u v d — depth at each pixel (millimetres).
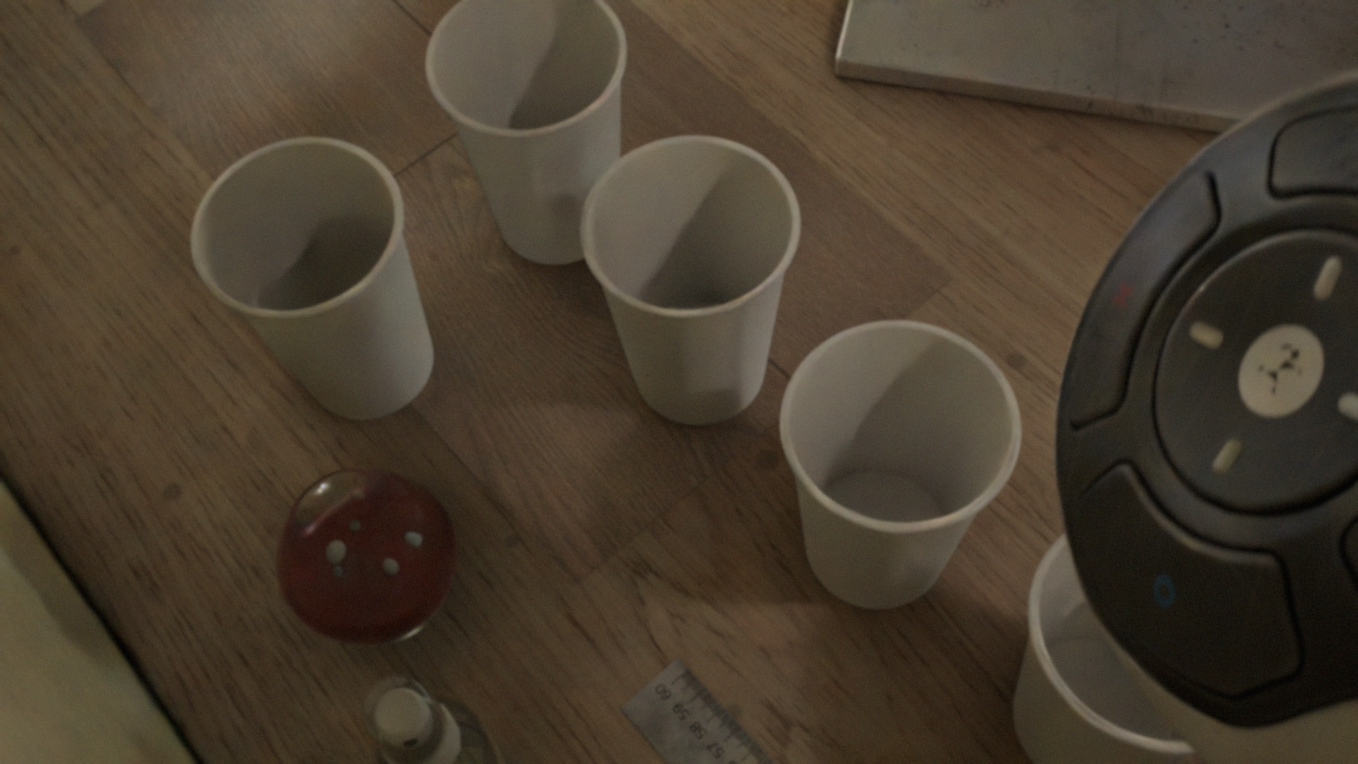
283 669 572
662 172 556
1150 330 169
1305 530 145
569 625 573
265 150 553
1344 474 143
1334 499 144
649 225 578
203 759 559
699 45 707
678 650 566
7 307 659
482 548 591
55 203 685
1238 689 153
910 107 682
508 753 551
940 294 634
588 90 629
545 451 609
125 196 684
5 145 703
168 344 645
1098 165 660
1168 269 169
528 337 635
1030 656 479
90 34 732
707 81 695
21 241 676
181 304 654
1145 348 169
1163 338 168
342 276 625
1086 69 669
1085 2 687
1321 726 146
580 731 553
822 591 574
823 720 550
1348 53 664
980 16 687
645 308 511
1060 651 548
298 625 580
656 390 588
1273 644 147
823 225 653
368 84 706
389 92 703
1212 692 158
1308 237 154
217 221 553
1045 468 593
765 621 569
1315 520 145
